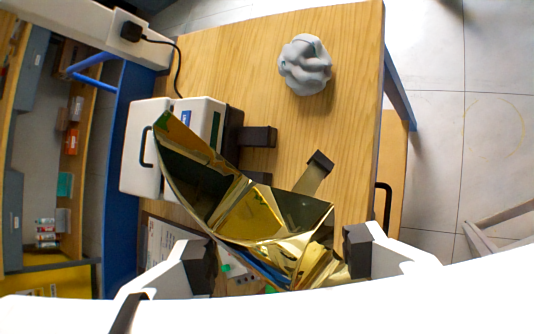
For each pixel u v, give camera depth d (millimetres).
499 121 1100
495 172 1094
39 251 1946
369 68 434
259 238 88
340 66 453
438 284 71
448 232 1149
